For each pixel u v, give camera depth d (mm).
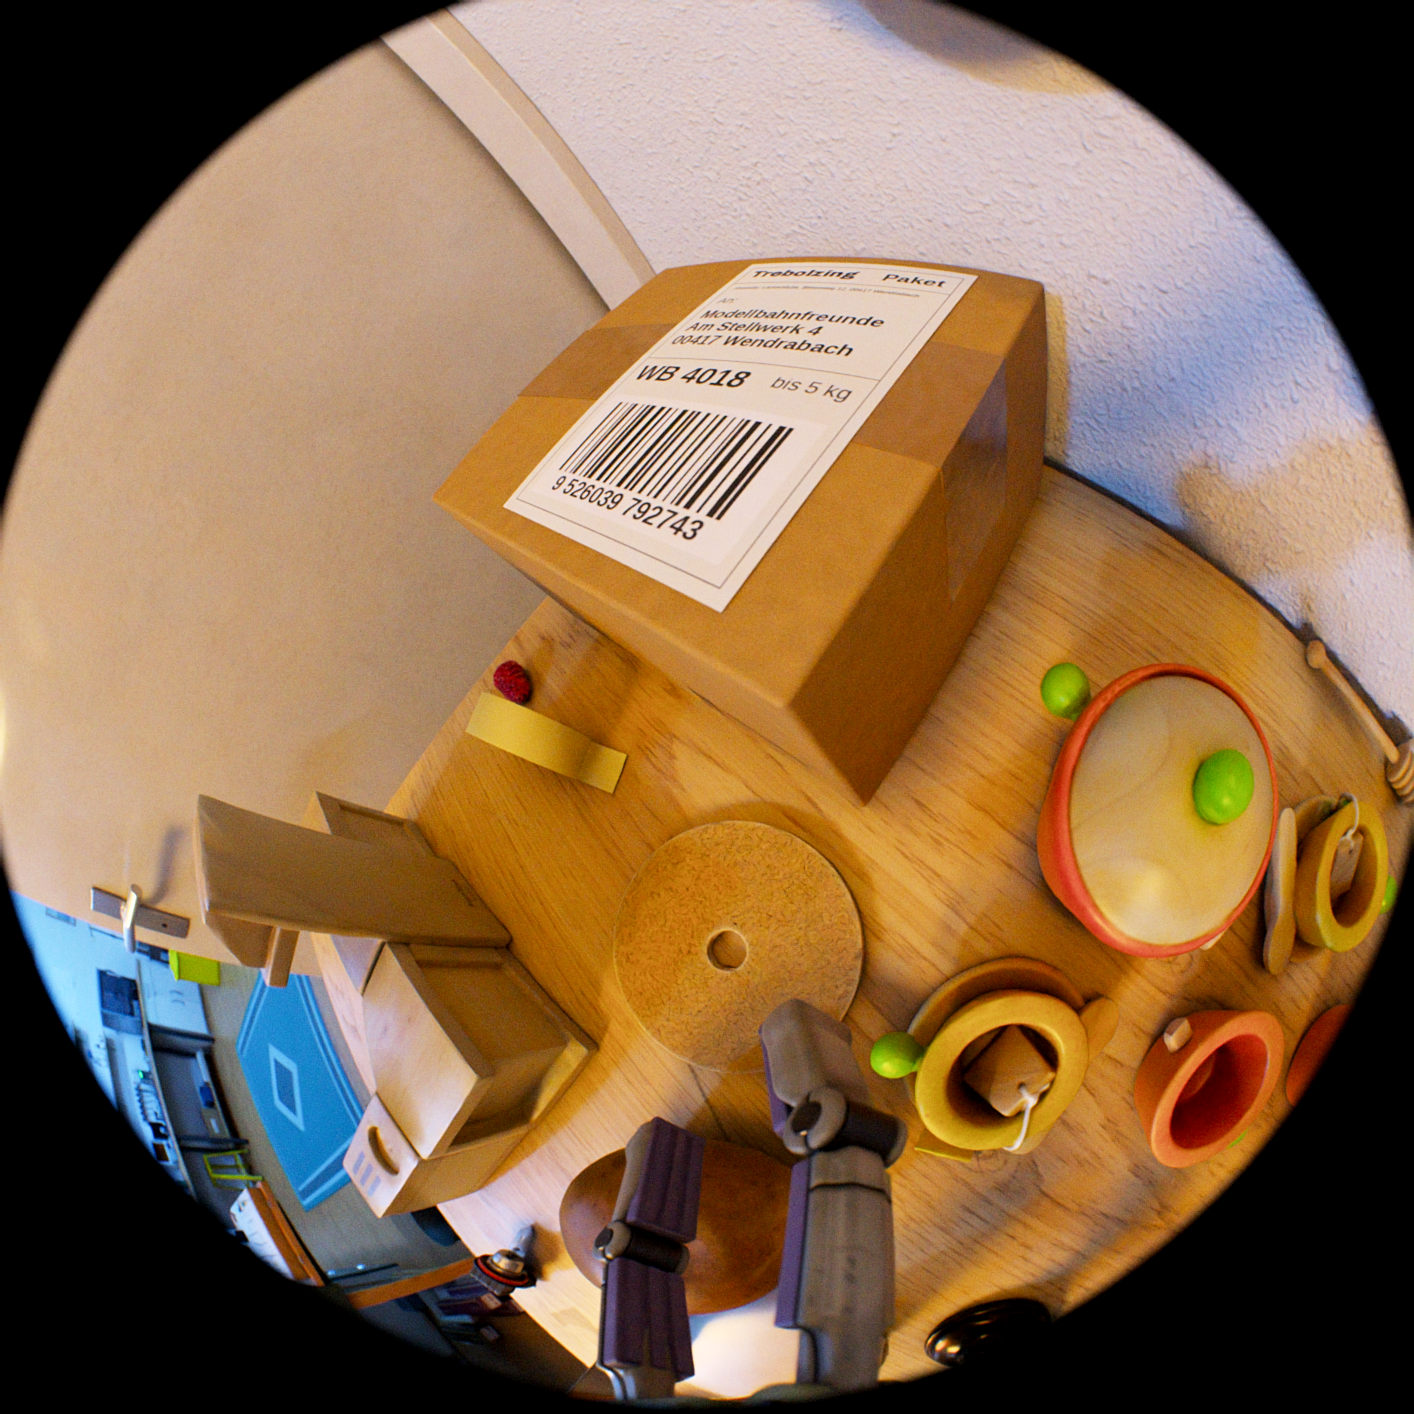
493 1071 128
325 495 298
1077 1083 83
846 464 104
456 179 205
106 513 150
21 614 95
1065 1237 62
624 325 186
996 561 171
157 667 236
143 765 245
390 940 160
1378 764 62
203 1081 1589
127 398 124
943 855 161
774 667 92
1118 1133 81
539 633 290
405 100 120
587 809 230
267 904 117
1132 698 91
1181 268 65
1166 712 80
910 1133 121
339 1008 253
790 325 135
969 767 169
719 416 127
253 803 358
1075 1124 93
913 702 159
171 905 296
